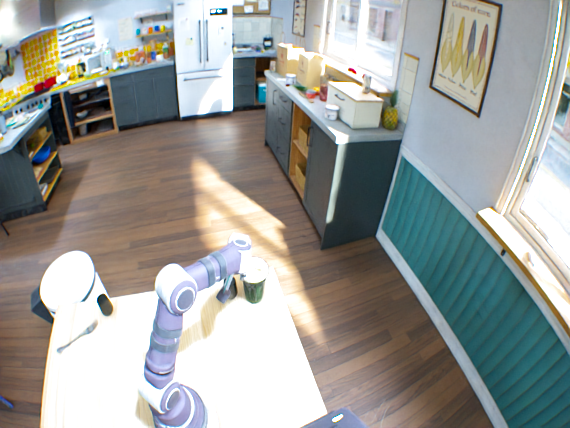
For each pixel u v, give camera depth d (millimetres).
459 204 1483
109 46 3671
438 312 1732
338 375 1522
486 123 1197
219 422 596
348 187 2033
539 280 821
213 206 2674
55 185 2761
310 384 691
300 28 3381
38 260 1915
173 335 399
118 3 3342
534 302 943
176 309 385
